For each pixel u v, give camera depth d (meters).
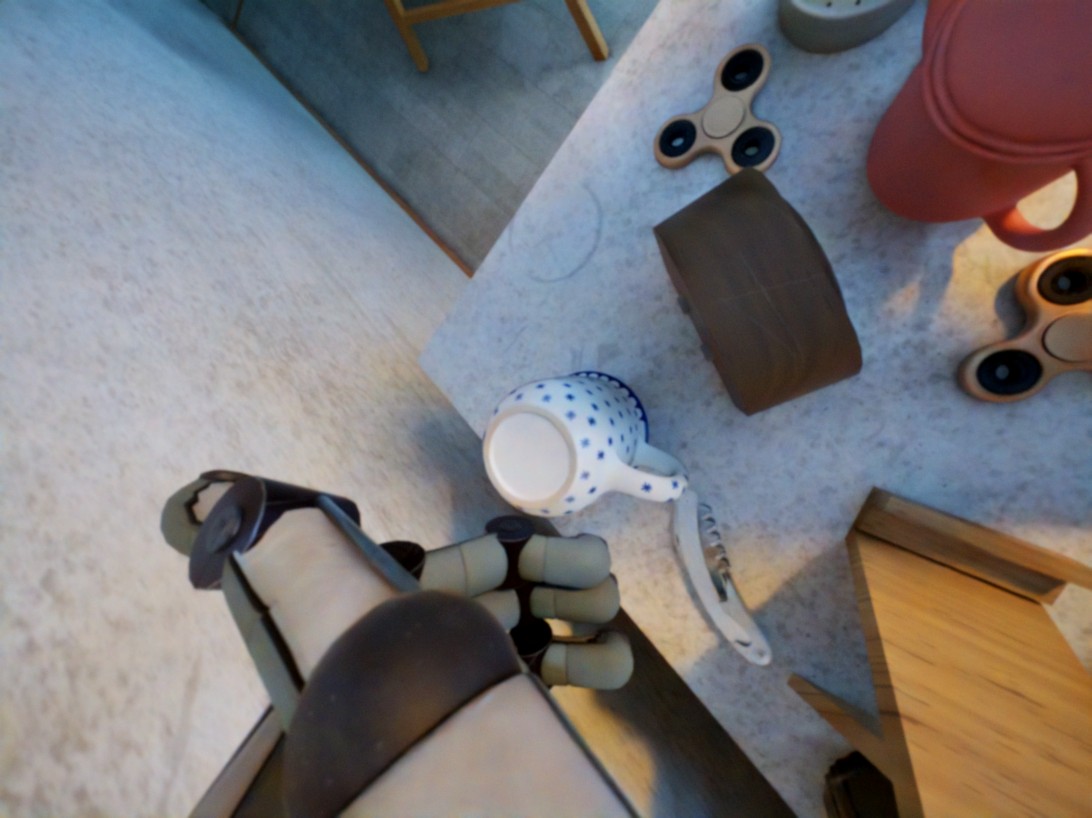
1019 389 0.169
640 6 1.089
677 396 0.239
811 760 0.223
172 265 0.408
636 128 0.236
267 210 0.661
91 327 0.298
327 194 0.957
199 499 0.065
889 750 0.127
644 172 0.236
